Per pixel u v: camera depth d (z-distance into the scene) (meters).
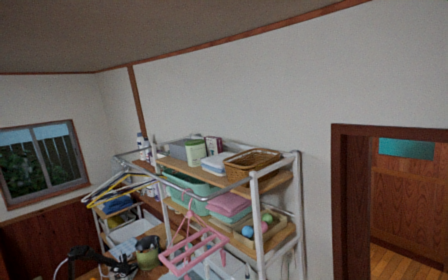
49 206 2.942
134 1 0.653
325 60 0.969
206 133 1.678
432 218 2.888
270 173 1.108
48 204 2.949
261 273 1.030
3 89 2.608
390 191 3.108
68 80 2.913
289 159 1.067
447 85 0.748
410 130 0.819
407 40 0.786
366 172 1.005
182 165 1.398
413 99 0.807
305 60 1.028
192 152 1.327
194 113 1.725
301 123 1.111
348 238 1.138
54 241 3.035
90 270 3.330
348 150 1.034
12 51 1.344
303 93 1.068
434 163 2.743
